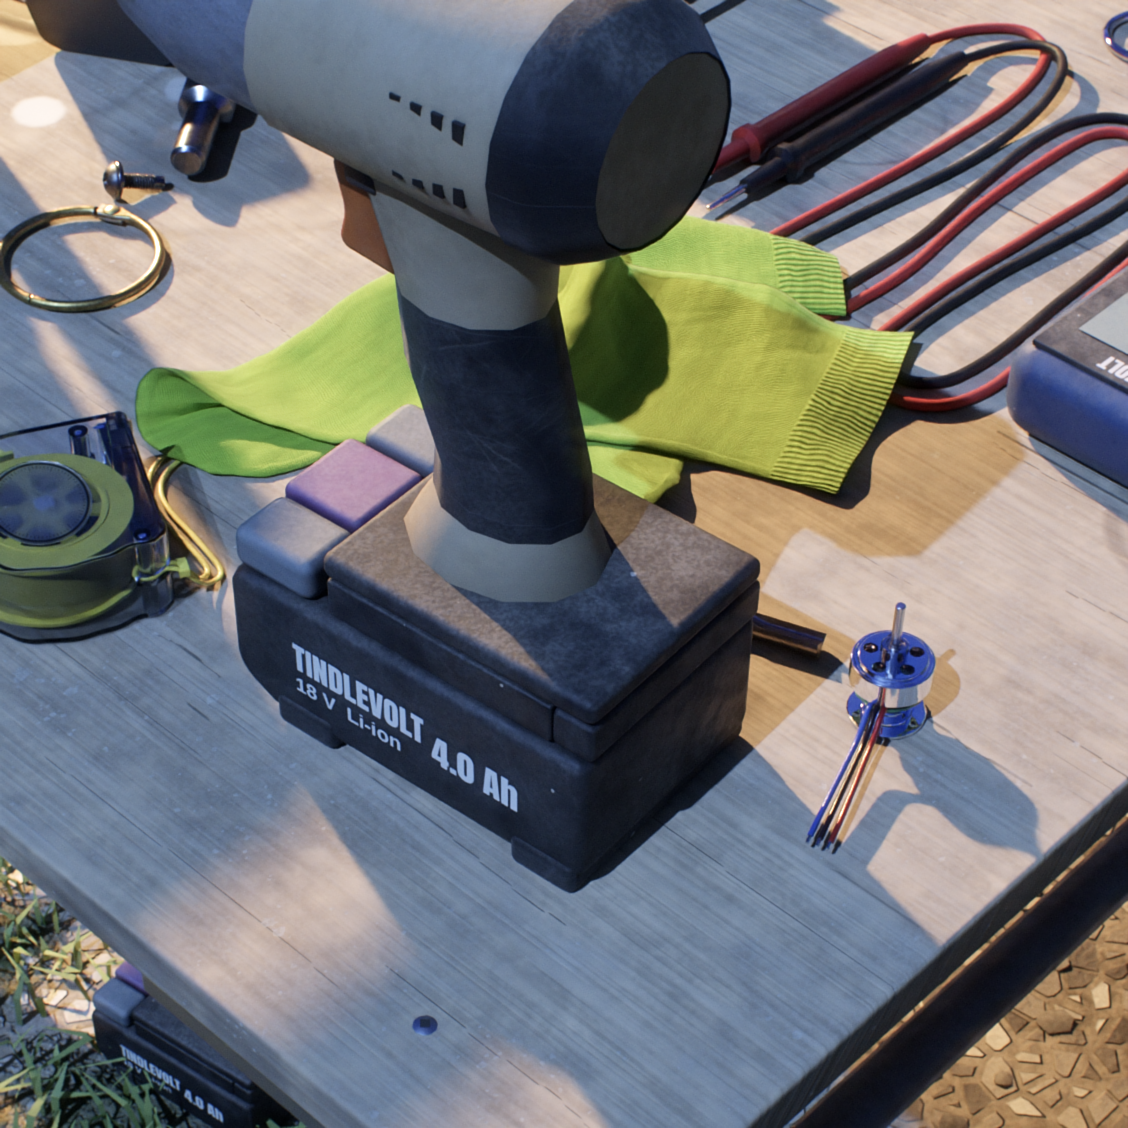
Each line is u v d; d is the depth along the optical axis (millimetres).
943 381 882
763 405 871
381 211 647
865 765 751
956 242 944
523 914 719
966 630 801
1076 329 849
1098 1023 1692
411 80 594
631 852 736
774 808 748
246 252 935
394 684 721
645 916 719
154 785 752
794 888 727
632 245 609
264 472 847
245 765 758
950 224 946
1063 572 820
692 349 894
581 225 591
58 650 790
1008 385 858
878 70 1008
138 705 774
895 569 820
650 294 912
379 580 706
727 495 844
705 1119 672
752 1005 698
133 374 885
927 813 747
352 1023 692
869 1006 698
